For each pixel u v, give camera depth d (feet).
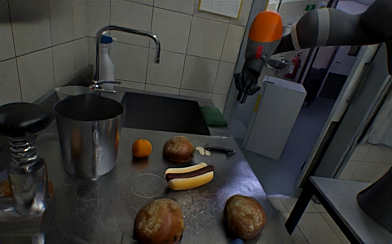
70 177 1.749
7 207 0.809
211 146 2.642
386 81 4.865
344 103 5.668
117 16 3.507
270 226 1.699
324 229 5.539
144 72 3.961
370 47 5.080
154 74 4.005
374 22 2.296
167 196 1.770
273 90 7.369
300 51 14.119
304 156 8.979
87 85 3.557
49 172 1.753
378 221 2.383
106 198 1.631
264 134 7.983
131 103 3.882
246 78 2.657
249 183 2.135
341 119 5.885
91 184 1.726
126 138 2.430
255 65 2.624
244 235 1.507
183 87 4.200
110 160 1.841
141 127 4.103
